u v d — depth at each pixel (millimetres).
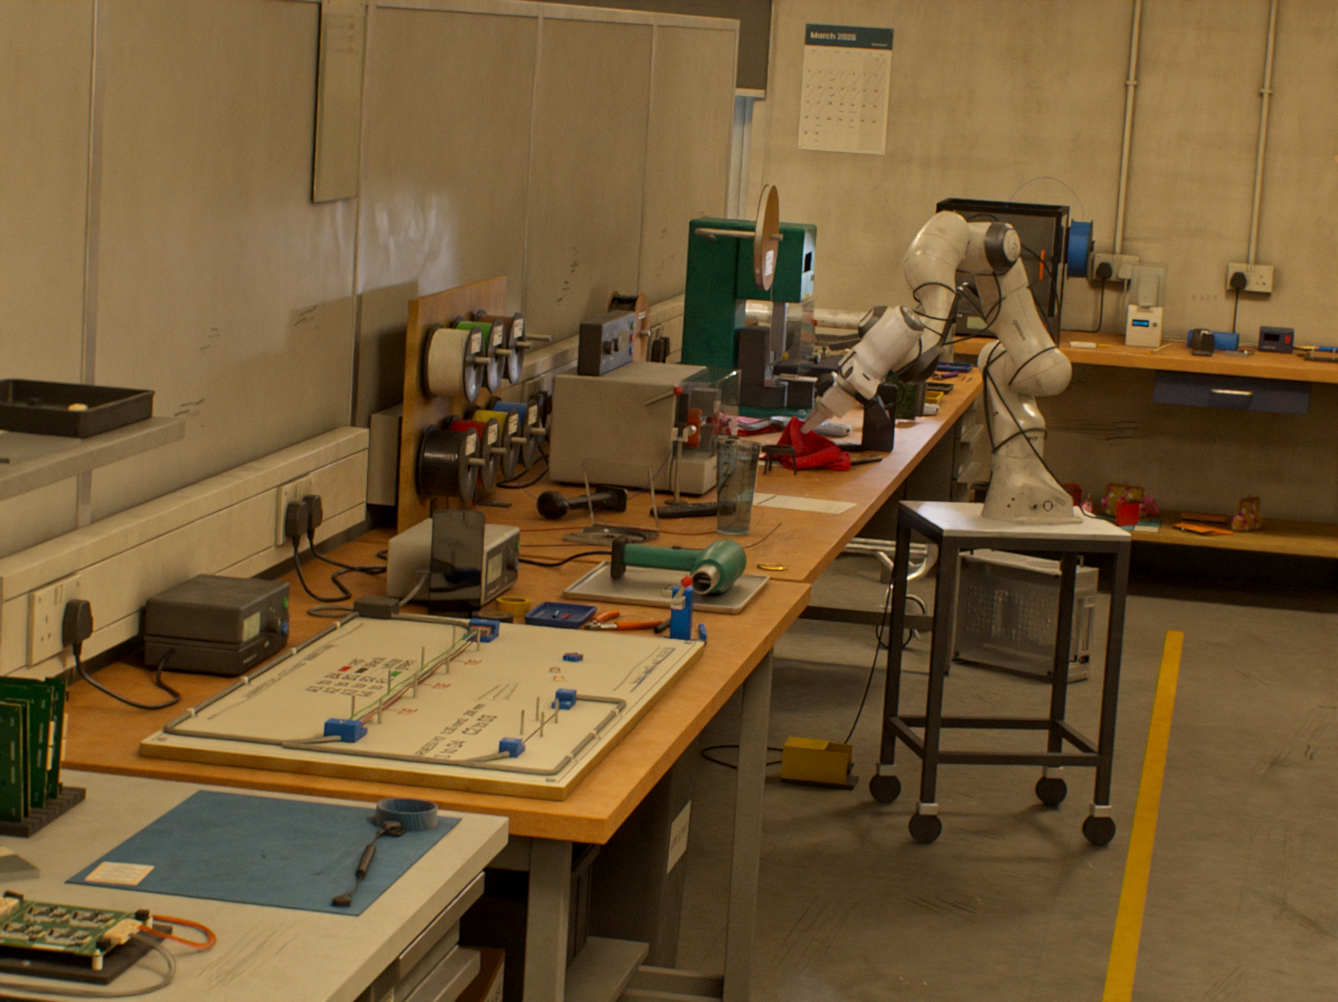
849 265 10579
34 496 3799
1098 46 10326
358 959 2871
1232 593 10222
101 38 3875
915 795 7206
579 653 4238
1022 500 6816
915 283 6510
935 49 10428
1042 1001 5701
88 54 3848
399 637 4272
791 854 6619
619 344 5953
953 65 10424
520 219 6195
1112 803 7246
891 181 10514
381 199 5196
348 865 3177
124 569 3979
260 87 4518
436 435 5188
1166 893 6492
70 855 3158
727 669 4282
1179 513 10385
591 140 6789
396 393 5394
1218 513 10457
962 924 6170
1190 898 6465
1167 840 6934
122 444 3225
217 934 2921
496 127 5935
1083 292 10443
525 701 3919
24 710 3214
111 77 3931
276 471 4578
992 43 10390
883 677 8524
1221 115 10282
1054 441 10528
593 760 3650
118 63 3951
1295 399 9680
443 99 5533
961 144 10454
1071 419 10508
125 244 4031
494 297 5618
